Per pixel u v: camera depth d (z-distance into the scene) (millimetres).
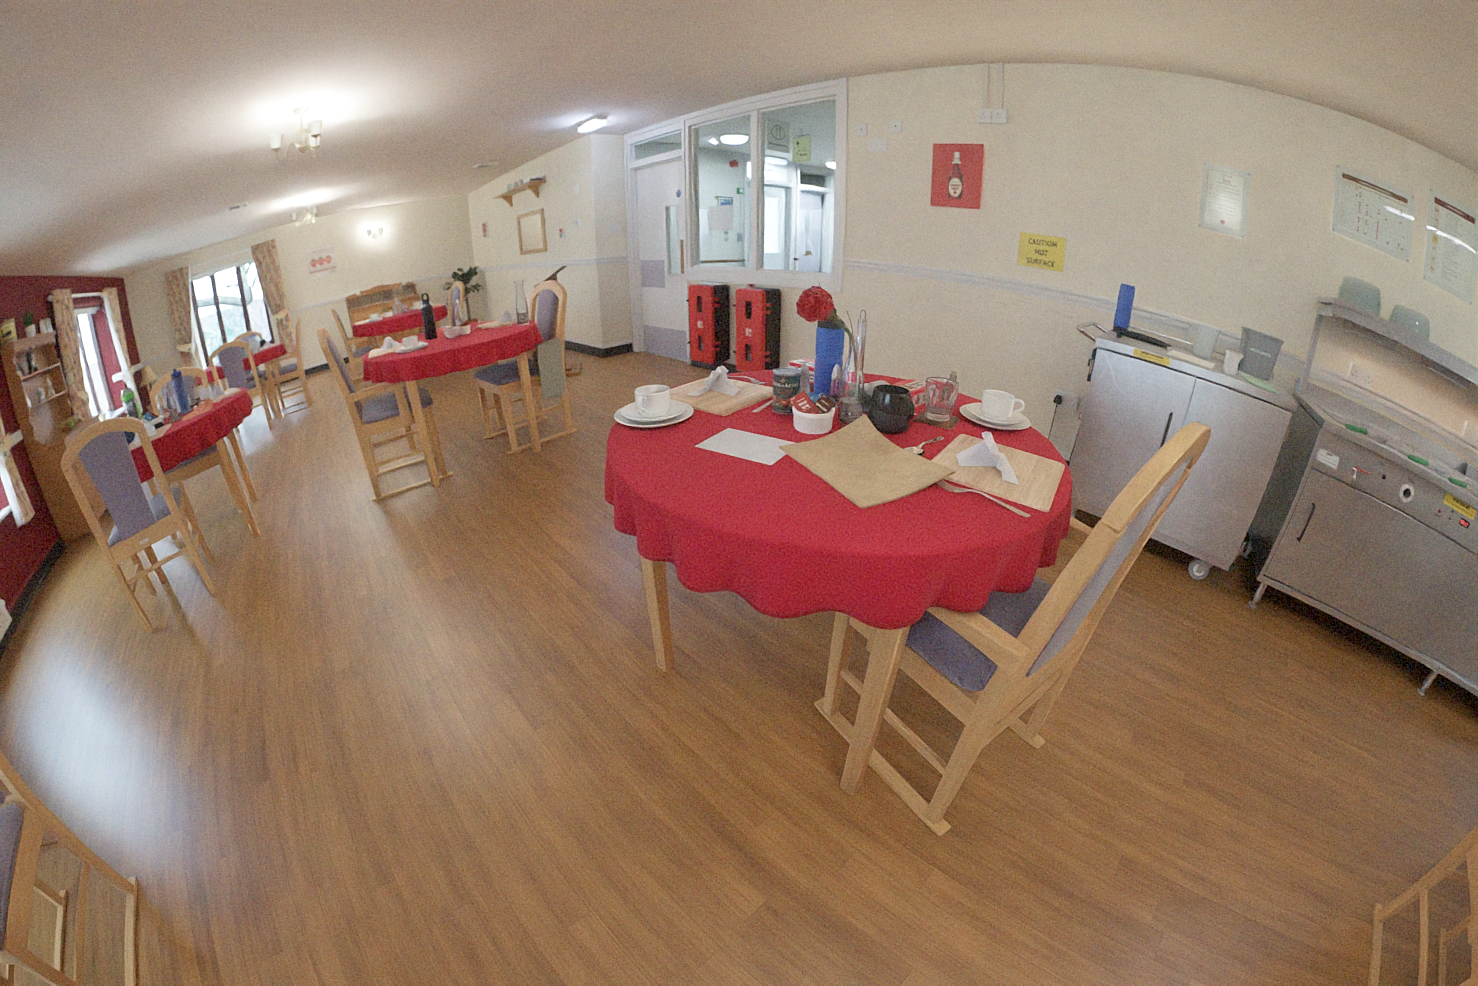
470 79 2153
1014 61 1891
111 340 3015
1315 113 913
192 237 3315
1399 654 1079
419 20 1298
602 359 5142
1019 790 1073
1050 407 2630
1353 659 1161
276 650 1401
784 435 1093
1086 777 1070
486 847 948
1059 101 1865
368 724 1205
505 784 1107
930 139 2476
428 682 1380
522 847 963
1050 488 855
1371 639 1217
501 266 6473
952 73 2179
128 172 1175
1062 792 1046
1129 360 1672
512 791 1092
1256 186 1339
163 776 823
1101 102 1714
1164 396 1609
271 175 2639
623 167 4466
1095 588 738
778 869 952
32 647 956
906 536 739
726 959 773
